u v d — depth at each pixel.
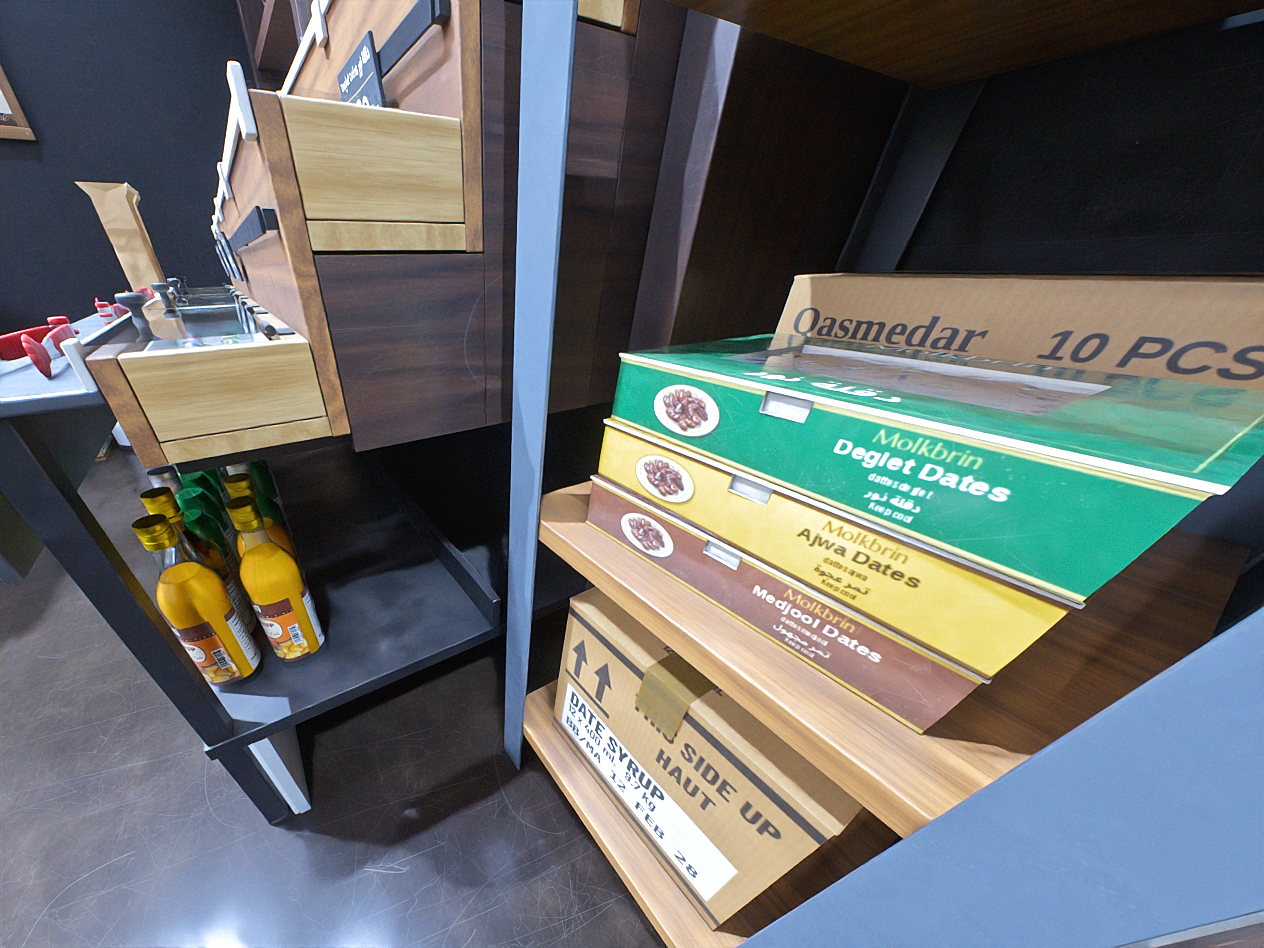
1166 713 0.123
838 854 0.495
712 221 0.397
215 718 0.489
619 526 0.367
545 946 0.534
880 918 0.220
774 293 0.493
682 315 0.439
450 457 1.253
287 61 1.647
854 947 0.239
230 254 0.663
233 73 0.246
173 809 0.675
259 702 0.559
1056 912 0.158
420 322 0.370
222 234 0.646
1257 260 0.331
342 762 0.735
